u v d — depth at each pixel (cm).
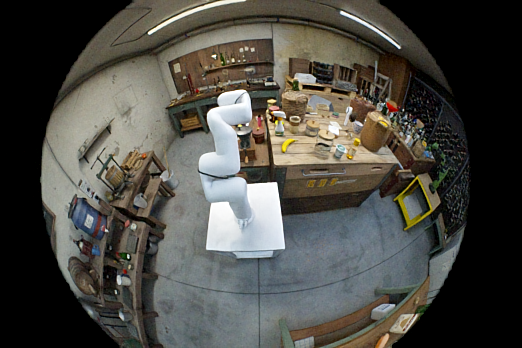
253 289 100.1
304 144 88.3
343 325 45.7
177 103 200.9
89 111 51.2
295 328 66.8
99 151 85.0
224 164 45.0
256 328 71.3
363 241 111.8
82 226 37.1
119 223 105.0
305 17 90.9
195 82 216.2
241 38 151.1
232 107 44.9
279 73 213.3
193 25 94.9
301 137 93.5
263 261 117.8
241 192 48.5
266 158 94.0
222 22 116.8
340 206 133.9
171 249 126.6
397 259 80.1
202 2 35.1
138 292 61.3
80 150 47.5
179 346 40.1
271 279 105.4
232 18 105.1
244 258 121.0
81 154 50.5
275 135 95.8
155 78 168.6
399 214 116.5
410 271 56.5
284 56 181.7
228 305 89.3
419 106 82.9
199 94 211.5
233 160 45.7
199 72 199.4
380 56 110.3
